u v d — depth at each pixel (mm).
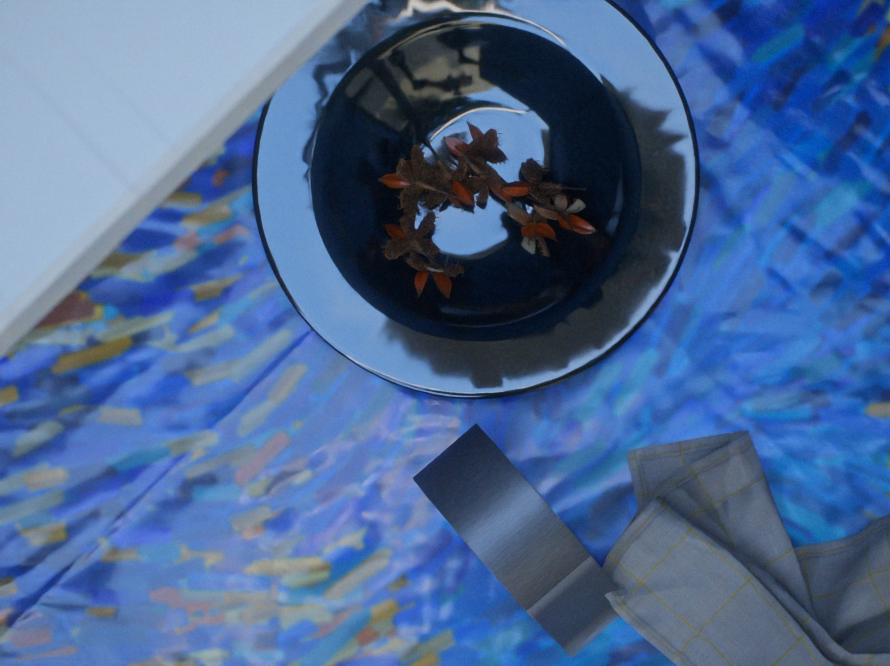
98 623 1289
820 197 1295
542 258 1282
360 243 1273
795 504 1285
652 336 1292
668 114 1257
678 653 1280
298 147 1262
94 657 1288
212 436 1294
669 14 1302
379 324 1256
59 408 1296
